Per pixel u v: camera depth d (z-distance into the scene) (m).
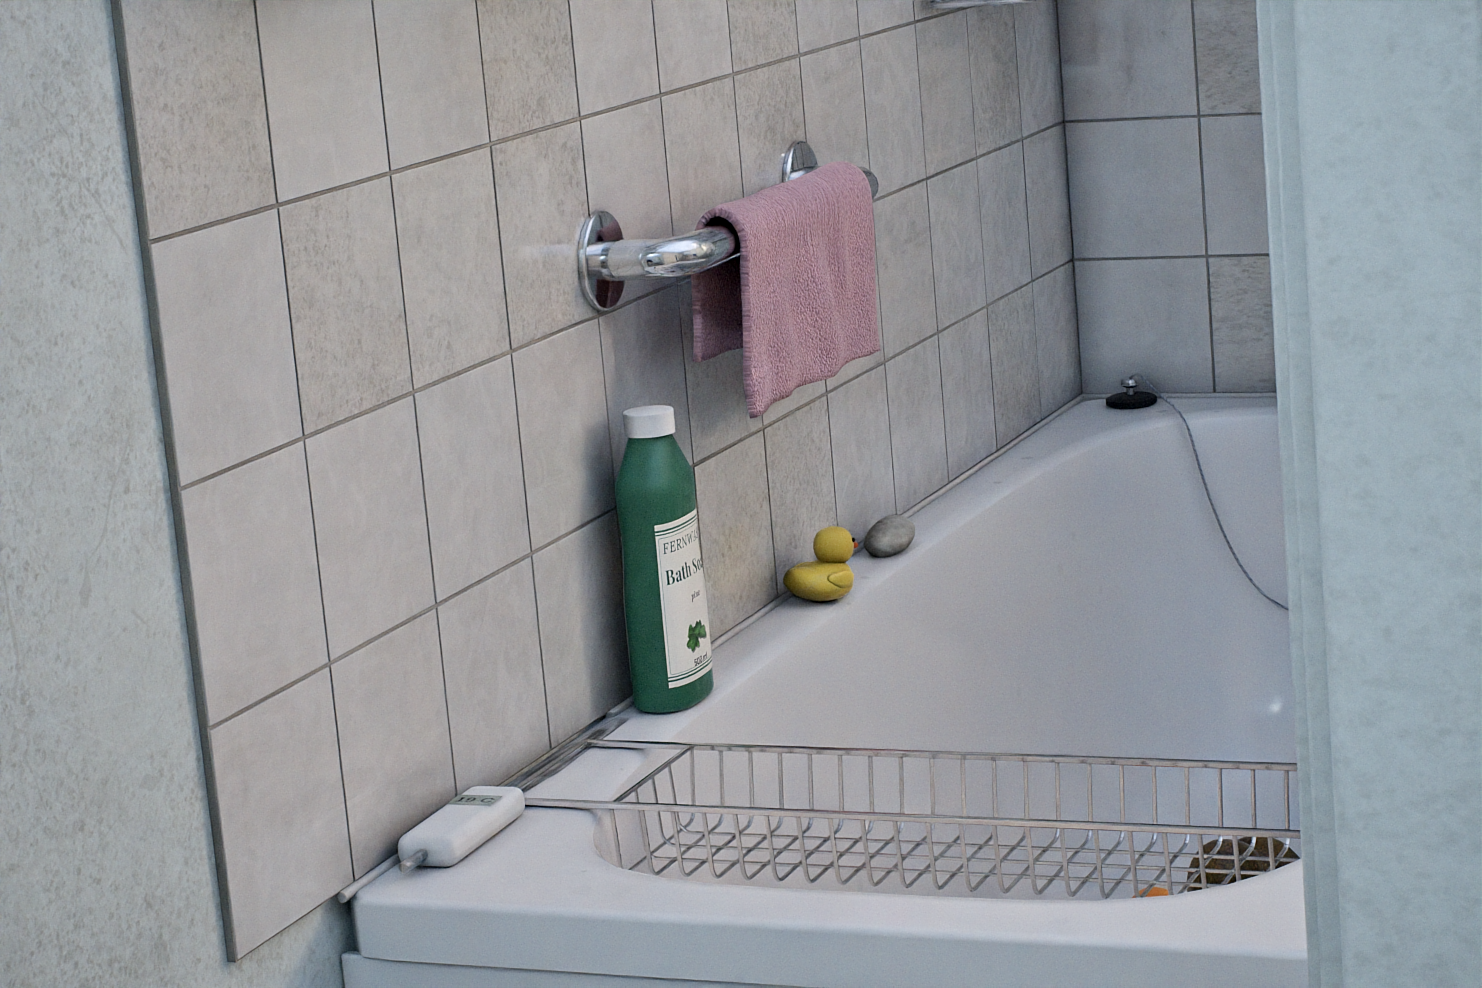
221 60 2.108
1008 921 2.088
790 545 2.974
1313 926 0.963
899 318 3.228
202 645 2.088
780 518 2.952
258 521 2.149
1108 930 2.057
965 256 3.402
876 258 3.173
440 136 2.374
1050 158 3.658
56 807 1.958
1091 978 2.044
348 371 2.254
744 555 2.879
